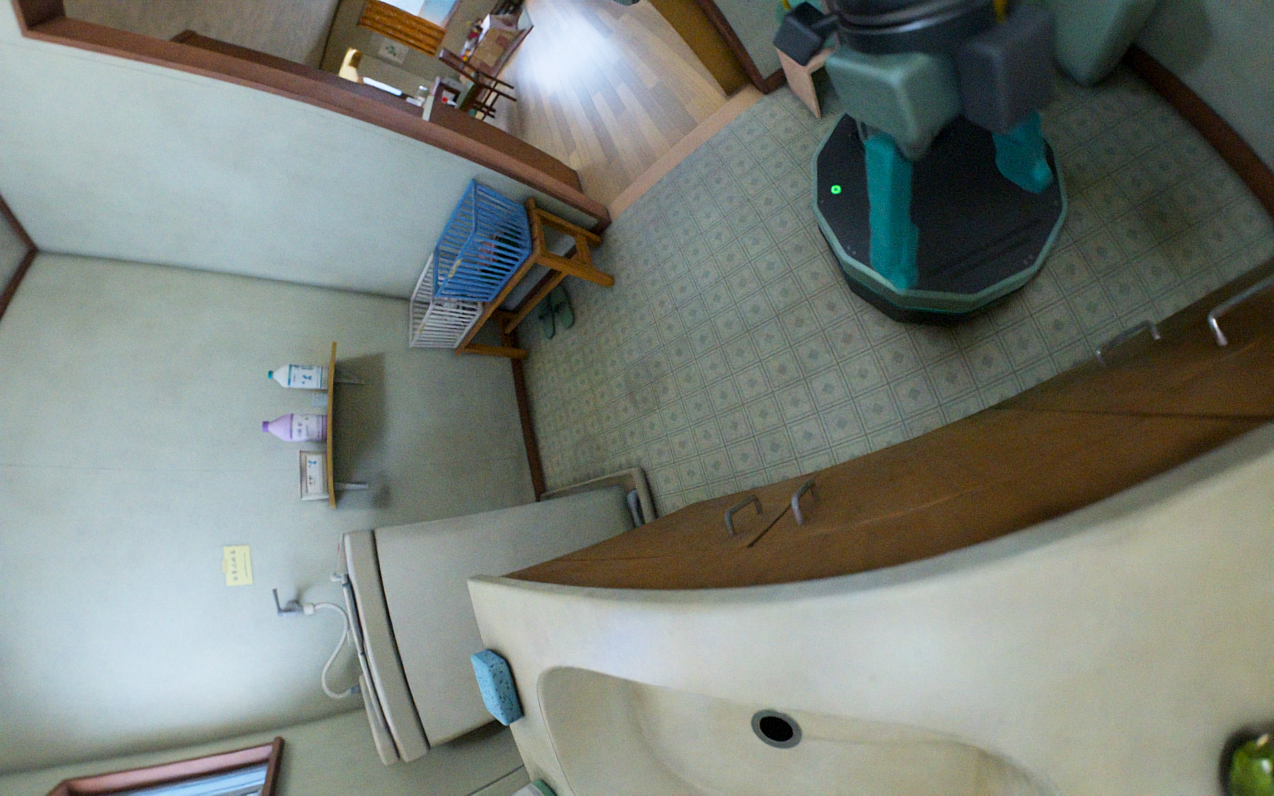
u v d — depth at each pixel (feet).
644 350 4.031
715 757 0.885
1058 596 0.187
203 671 1.284
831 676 0.394
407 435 4.106
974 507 0.512
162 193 1.515
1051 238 0.891
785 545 0.916
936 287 1.401
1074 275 1.122
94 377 1.297
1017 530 0.336
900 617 0.345
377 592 1.762
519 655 1.094
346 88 2.383
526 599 1.054
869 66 0.239
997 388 1.586
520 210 3.632
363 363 3.993
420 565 2.062
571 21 6.355
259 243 2.728
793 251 2.805
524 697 1.075
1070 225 1.097
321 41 7.880
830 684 0.391
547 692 1.001
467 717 1.686
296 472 2.891
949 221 1.314
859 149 1.650
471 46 9.188
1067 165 1.022
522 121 7.322
